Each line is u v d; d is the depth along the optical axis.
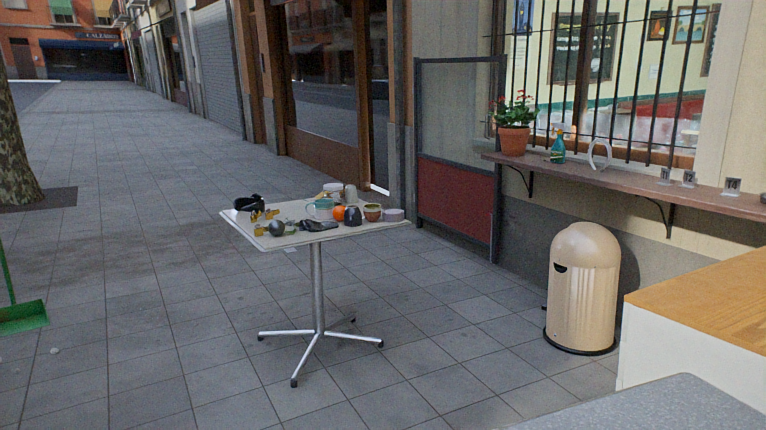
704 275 1.733
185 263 4.140
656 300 1.558
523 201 3.620
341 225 2.501
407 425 2.259
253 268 4.007
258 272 3.928
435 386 2.517
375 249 4.362
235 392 2.516
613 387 2.512
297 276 3.837
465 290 3.552
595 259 2.636
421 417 2.306
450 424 2.262
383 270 3.916
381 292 3.541
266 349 2.874
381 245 4.456
